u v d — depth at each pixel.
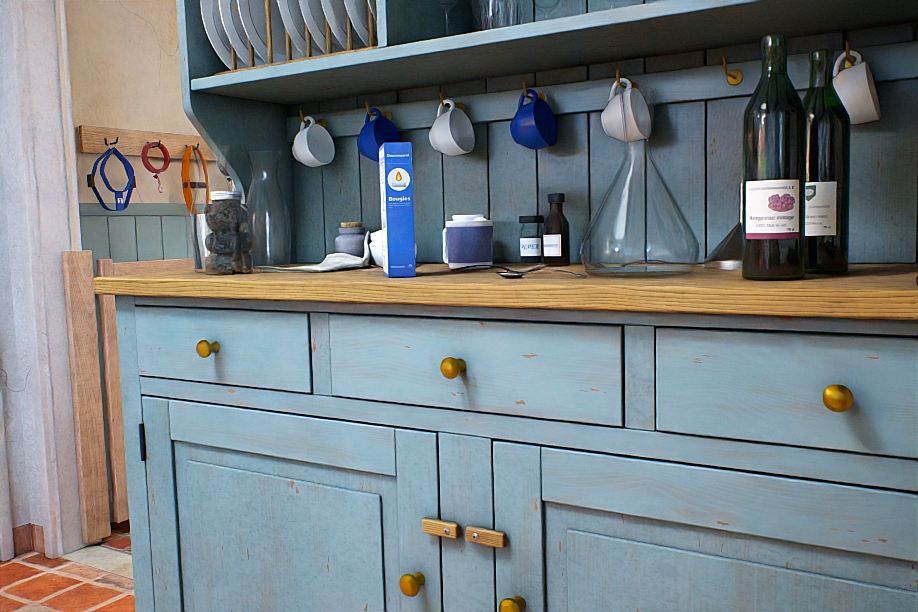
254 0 1.696
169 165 3.175
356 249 1.780
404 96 1.775
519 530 1.191
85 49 2.871
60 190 2.660
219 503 1.522
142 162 3.074
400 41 1.477
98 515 2.768
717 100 1.438
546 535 1.178
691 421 1.042
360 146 1.733
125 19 2.998
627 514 1.103
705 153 1.459
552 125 1.583
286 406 1.409
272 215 1.908
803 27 1.288
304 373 1.375
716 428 1.027
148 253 3.097
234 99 1.805
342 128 1.849
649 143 1.507
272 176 1.904
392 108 1.774
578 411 1.122
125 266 2.836
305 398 1.385
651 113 1.500
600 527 1.133
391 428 1.296
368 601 1.356
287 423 1.410
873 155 1.321
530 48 1.386
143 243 3.078
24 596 2.402
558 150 1.601
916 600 0.933
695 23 1.241
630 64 1.512
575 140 1.581
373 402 1.310
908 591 0.939
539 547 1.177
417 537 1.288
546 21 1.286
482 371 1.195
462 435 1.229
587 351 1.107
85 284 2.706
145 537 1.641
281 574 1.455
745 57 1.408
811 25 1.276
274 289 1.357
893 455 0.927
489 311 1.185
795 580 1.000
